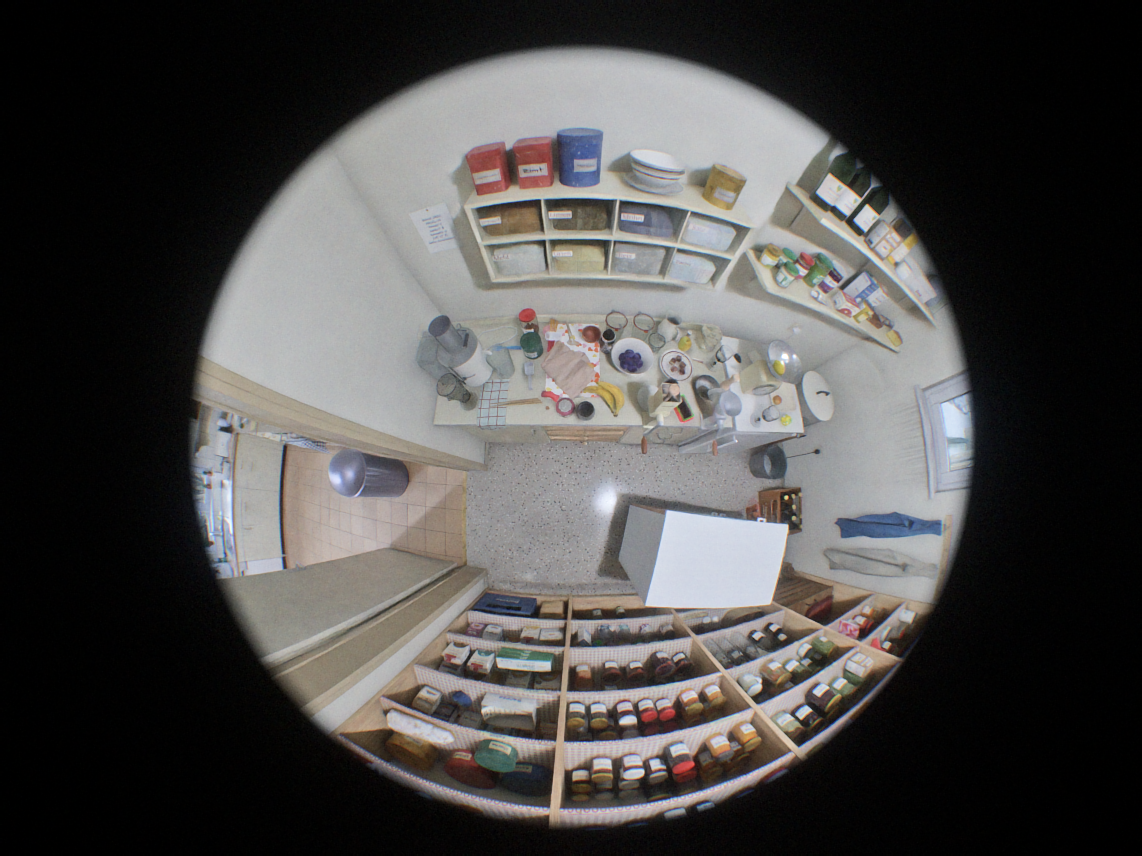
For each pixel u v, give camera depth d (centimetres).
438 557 179.0
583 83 19.5
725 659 89.0
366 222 45.9
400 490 182.6
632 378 119.1
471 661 85.3
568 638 109.8
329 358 49.0
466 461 155.0
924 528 45.0
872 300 53.6
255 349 22.9
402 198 45.4
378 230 53.1
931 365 43.9
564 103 25.6
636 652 99.1
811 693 35.8
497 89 18.8
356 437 62.7
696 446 163.4
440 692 61.4
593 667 97.1
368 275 56.9
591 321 124.9
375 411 73.2
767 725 30.5
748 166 35.4
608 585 177.6
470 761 30.9
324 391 48.7
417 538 181.6
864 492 100.2
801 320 100.3
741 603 94.1
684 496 192.1
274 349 28.8
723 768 24.7
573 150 33.8
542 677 90.1
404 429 91.9
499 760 31.0
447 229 63.7
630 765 31.9
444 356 96.5
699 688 64.7
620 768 34.4
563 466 196.2
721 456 198.8
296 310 32.8
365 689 36.9
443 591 122.8
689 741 38.0
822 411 120.9
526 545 183.5
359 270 51.9
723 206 44.1
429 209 53.3
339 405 55.4
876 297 50.8
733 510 189.5
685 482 194.3
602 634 122.3
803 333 110.8
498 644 99.1
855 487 109.0
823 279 60.9
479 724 54.9
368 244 51.3
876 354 86.3
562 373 116.4
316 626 45.0
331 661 34.7
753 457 193.8
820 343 115.3
